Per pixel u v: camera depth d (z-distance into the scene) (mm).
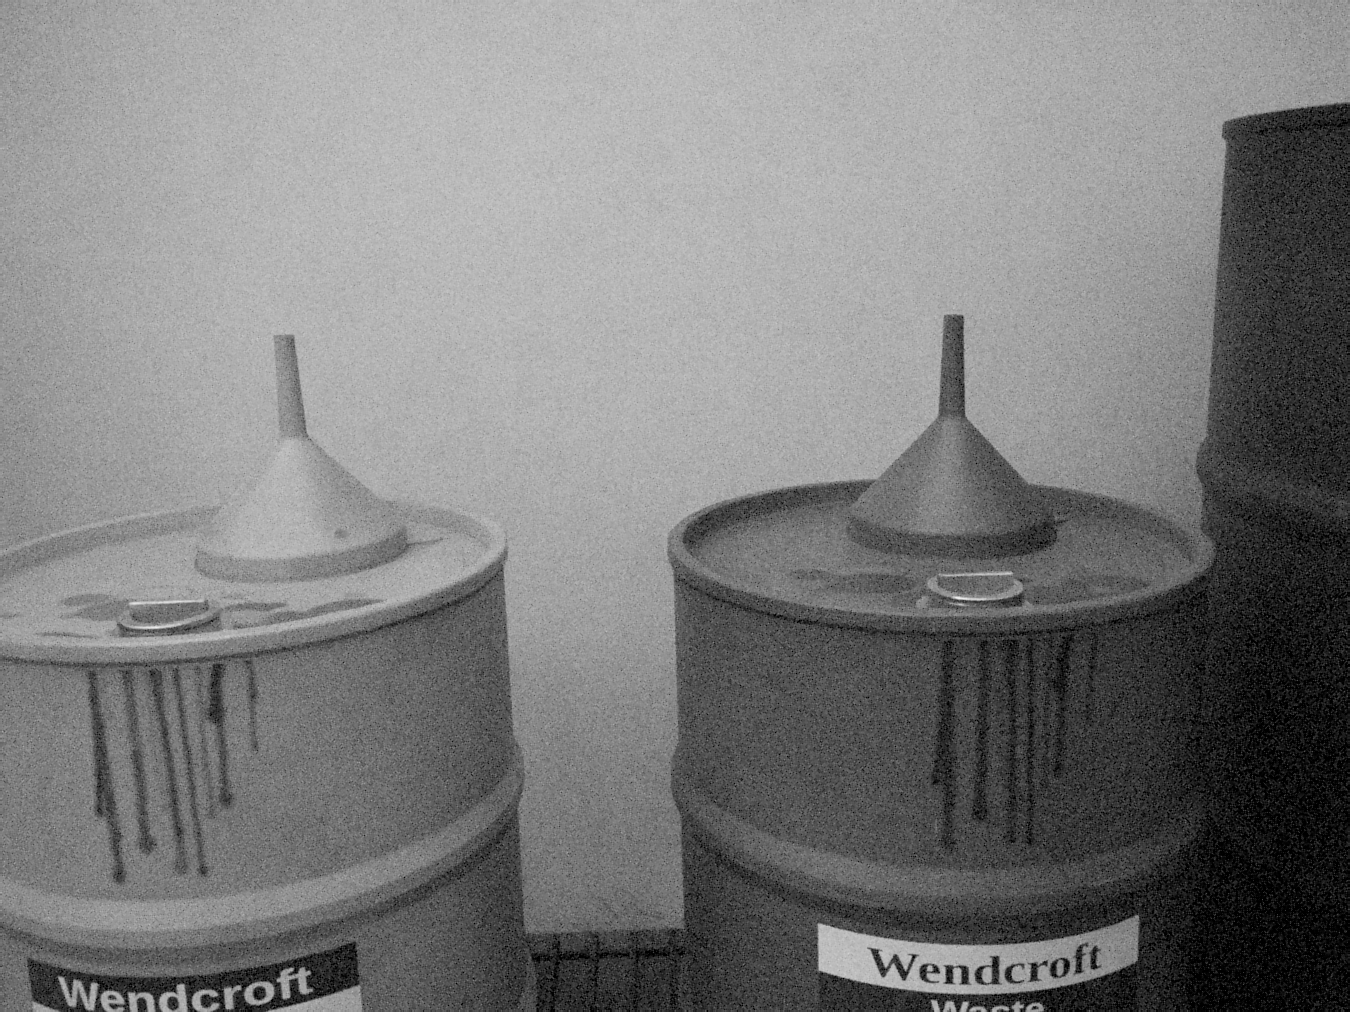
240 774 802
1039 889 818
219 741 795
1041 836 816
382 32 1351
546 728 1522
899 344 1431
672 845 1558
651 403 1440
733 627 863
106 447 1441
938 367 1437
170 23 1346
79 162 1374
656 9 1350
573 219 1395
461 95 1366
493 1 1346
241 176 1380
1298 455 966
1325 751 973
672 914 1578
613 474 1457
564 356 1427
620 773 1536
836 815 835
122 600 921
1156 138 1388
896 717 804
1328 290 926
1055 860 822
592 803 1544
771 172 1388
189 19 1345
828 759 829
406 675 852
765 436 1451
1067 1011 847
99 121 1366
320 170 1380
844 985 858
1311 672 976
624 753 1531
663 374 1433
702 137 1379
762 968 899
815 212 1398
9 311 1407
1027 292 1421
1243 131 1012
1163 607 815
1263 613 1018
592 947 1473
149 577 978
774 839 867
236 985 829
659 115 1373
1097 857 832
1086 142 1387
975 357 1435
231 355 1421
